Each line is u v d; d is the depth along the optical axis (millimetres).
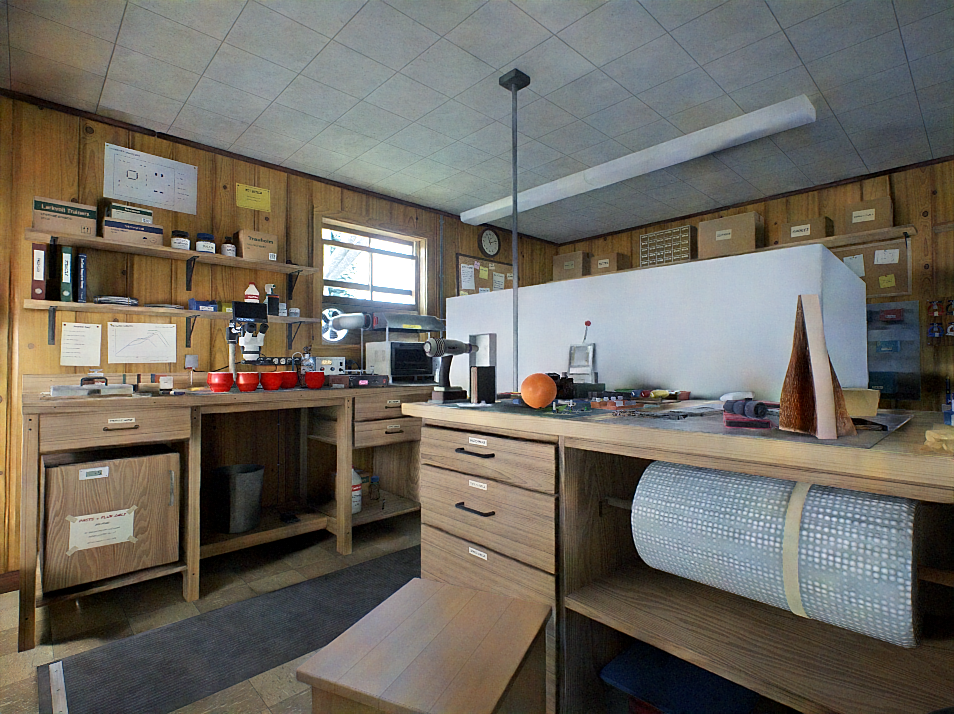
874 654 966
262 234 2820
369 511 2856
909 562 799
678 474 1136
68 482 1845
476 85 2184
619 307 2104
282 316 2842
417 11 1725
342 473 2628
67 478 1843
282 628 1877
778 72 2090
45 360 2295
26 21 1771
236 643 1776
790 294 1653
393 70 2071
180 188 2691
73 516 1854
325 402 2547
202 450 2746
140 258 2559
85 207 2267
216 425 2799
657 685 1168
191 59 1994
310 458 3186
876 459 733
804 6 1704
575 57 1985
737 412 1020
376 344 3296
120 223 2357
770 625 1073
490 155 2917
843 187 3319
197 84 2172
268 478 2995
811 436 865
